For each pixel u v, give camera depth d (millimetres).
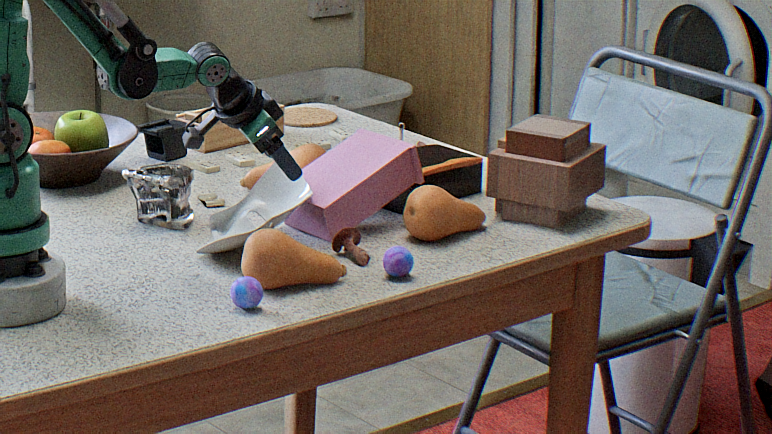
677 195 4269
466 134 4732
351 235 2023
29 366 1728
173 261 2027
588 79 2774
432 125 4859
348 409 3292
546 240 2047
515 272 1979
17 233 1833
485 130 4672
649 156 2607
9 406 1654
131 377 1721
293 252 1908
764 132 2430
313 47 5025
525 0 4543
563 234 2066
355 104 4594
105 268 2009
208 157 2448
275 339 1808
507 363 3470
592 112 2745
